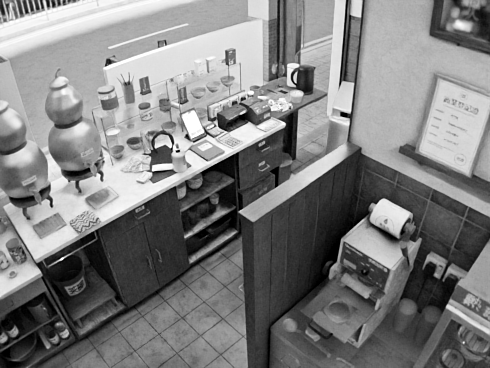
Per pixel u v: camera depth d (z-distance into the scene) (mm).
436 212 1516
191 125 2856
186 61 2969
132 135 2916
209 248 3155
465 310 1050
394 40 1332
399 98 1425
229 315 2775
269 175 3306
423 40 1252
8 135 1921
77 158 2238
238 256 3214
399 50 1336
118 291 2652
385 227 1545
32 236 2137
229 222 3297
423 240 1623
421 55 1283
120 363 2472
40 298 2250
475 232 1415
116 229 2357
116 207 2323
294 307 1877
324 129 4725
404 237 1521
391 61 1380
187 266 2995
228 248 3285
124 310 2799
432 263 1583
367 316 1578
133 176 2559
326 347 1699
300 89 3383
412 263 1667
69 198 2398
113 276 2539
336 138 3179
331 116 3153
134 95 2596
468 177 1292
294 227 1553
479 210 1366
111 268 2486
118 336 2636
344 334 1518
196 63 2839
